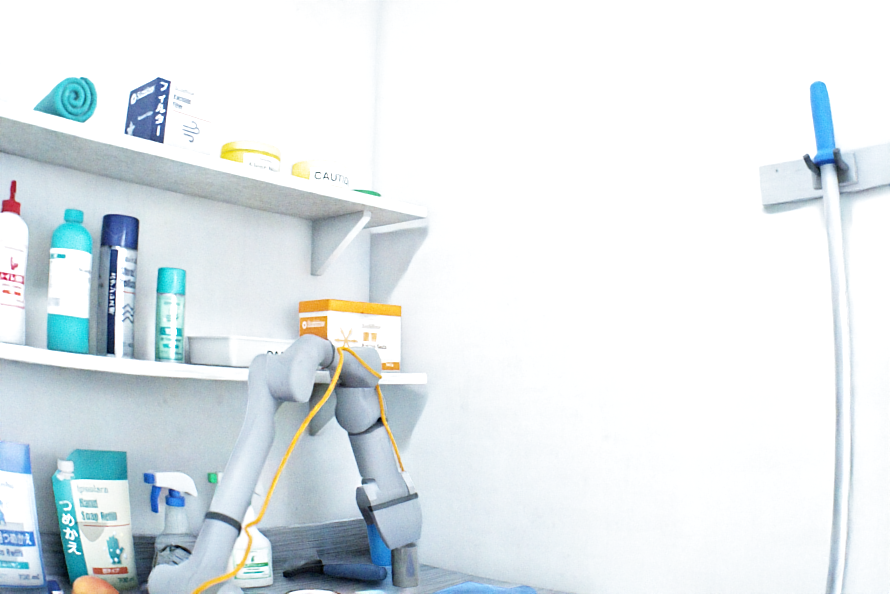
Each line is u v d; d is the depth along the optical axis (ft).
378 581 3.941
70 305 3.008
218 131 4.419
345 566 3.943
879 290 3.145
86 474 3.060
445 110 5.064
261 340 3.781
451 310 4.709
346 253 5.103
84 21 3.726
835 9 3.505
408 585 3.831
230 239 4.376
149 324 3.832
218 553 2.442
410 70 5.361
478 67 4.949
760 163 3.638
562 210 4.331
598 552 3.749
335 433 4.744
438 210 4.934
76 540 2.853
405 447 4.742
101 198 3.712
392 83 5.457
